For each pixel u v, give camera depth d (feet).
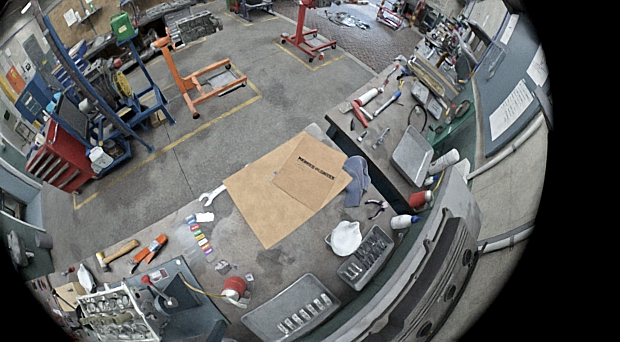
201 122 6.135
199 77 7.541
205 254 1.566
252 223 1.803
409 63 3.521
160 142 5.624
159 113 6.057
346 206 1.883
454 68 4.305
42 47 4.758
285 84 7.277
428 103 3.000
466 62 3.250
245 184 2.048
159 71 7.947
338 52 8.989
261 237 1.715
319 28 10.746
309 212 1.876
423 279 0.387
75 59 4.965
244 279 1.432
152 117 5.852
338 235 1.701
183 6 7.313
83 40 5.501
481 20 2.241
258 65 8.003
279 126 6.080
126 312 0.543
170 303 0.787
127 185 4.616
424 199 1.562
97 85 3.300
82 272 0.885
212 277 1.419
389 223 1.718
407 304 0.321
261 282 1.417
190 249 1.586
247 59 8.284
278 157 2.281
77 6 3.950
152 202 4.415
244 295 1.314
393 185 2.025
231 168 5.197
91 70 3.019
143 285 1.169
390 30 12.520
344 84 7.422
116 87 3.949
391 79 3.358
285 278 1.444
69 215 3.375
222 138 5.781
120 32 3.458
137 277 1.215
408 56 9.901
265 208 1.906
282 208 1.908
